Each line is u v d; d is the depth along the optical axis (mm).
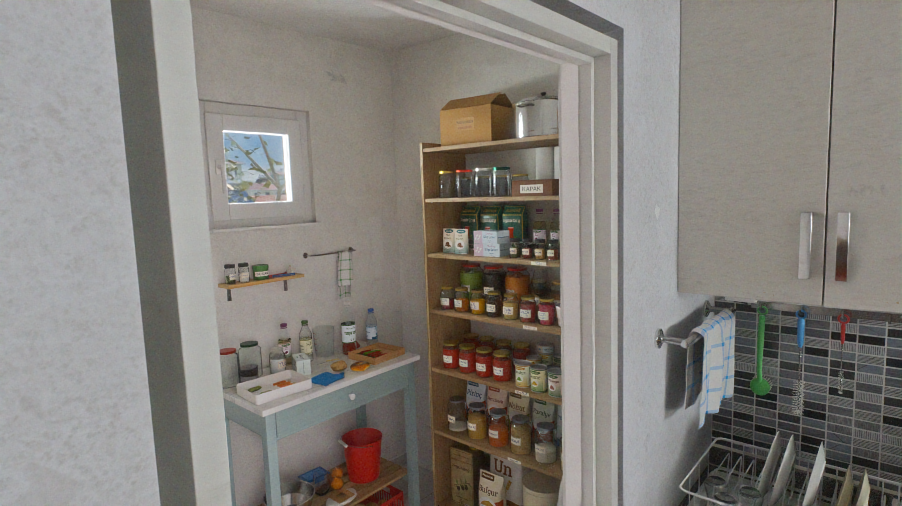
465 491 2811
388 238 3260
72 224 364
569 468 1133
